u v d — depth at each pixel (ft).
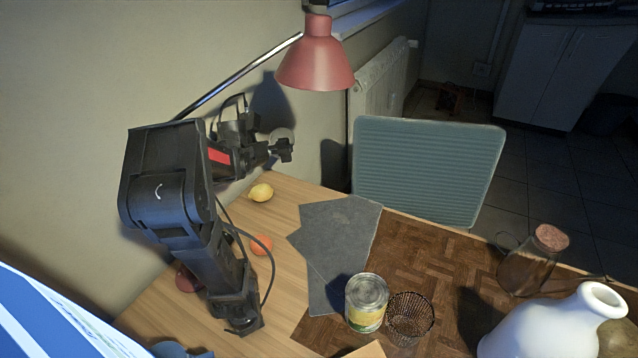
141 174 1.012
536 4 6.173
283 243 2.265
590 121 7.177
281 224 2.417
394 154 2.562
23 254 1.338
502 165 6.507
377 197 2.884
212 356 1.366
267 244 2.141
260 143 2.210
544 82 6.564
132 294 1.966
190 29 1.812
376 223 2.328
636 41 6.592
